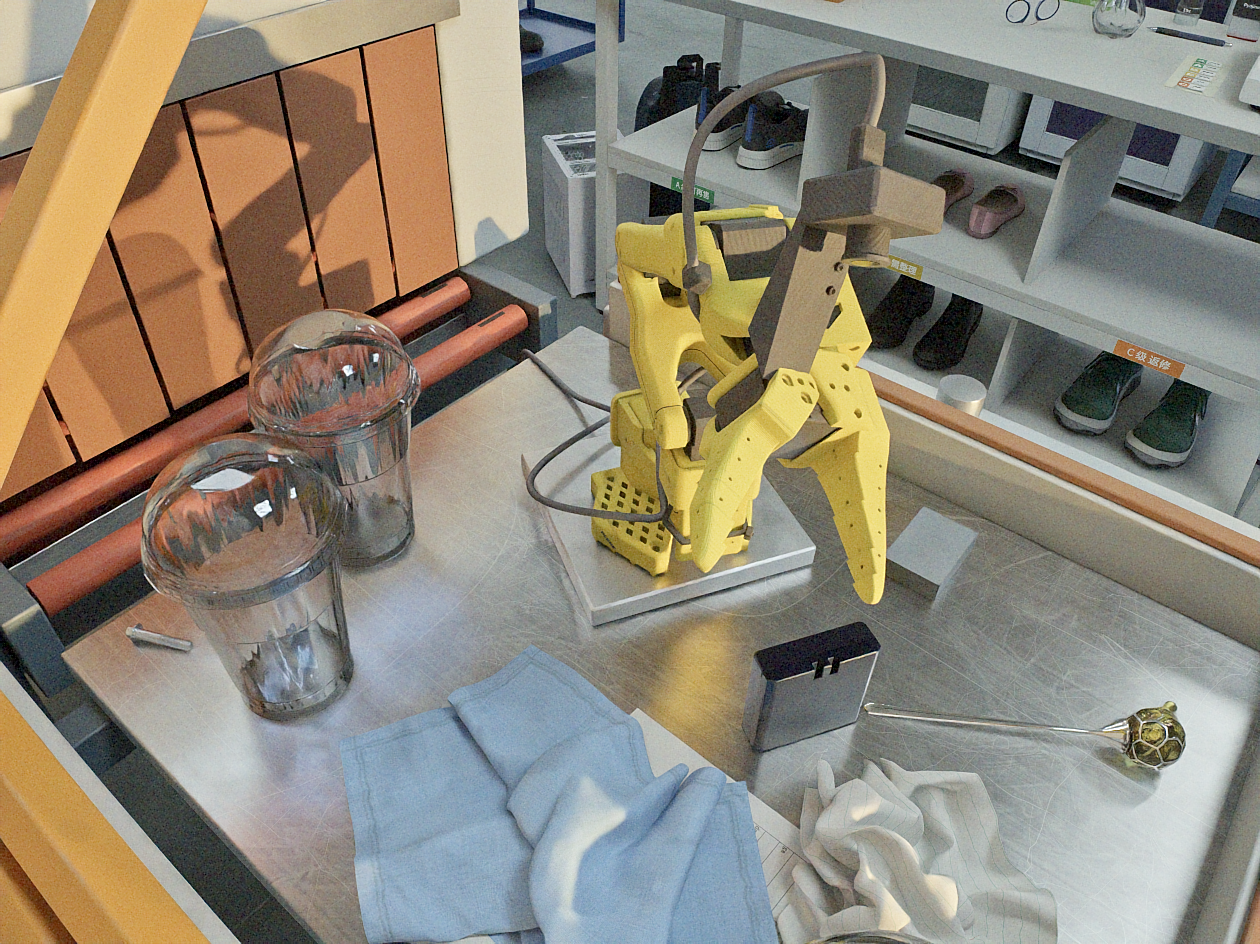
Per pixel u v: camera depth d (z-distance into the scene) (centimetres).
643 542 58.4
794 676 46.8
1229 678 54.9
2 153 52.4
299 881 44.6
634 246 50.1
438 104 76.5
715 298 39.2
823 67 32.5
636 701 53.0
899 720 52.4
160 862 42.1
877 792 46.0
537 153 306.2
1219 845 46.8
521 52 343.6
